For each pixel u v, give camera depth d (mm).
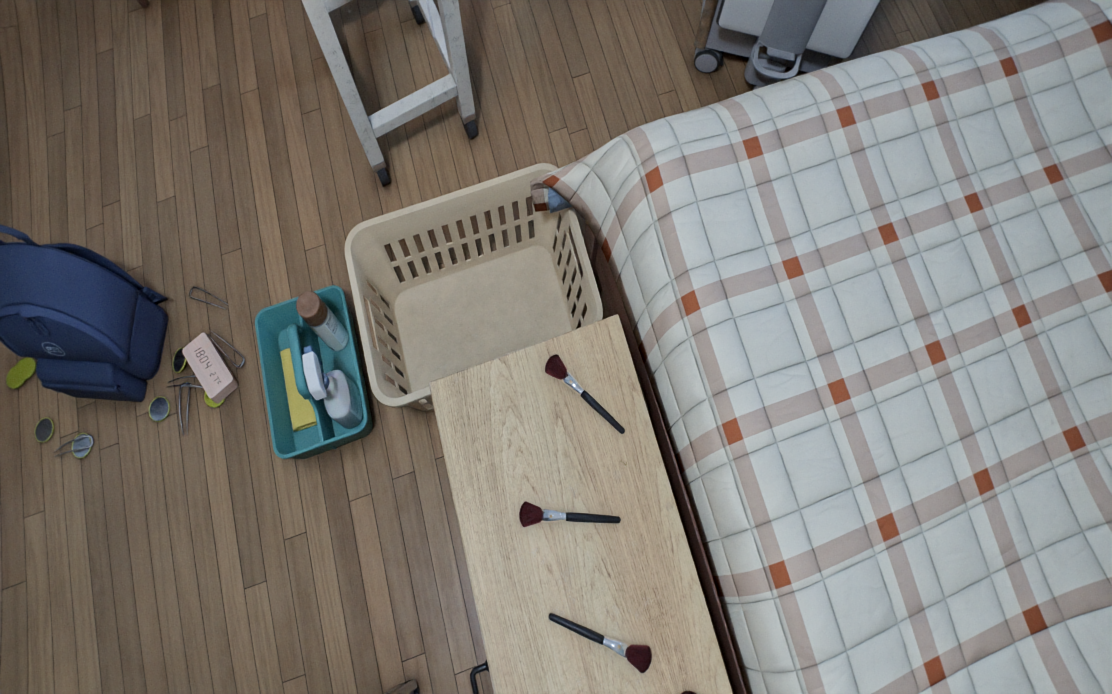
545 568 1067
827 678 893
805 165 1103
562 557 1071
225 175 1773
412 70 1855
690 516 1188
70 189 1770
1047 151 1123
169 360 1641
